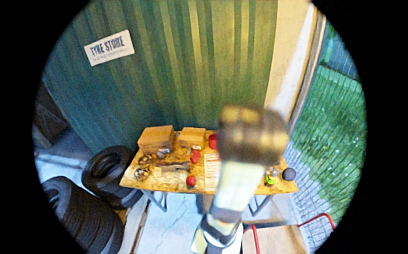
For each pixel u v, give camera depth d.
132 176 0.812
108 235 0.782
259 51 0.797
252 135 0.147
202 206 1.280
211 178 0.750
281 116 0.149
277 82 0.991
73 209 0.563
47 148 2.359
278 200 1.203
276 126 0.143
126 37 0.790
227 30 0.739
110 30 0.755
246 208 1.201
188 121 1.265
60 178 0.680
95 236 0.672
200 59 0.880
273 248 0.745
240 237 0.466
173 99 1.107
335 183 1.123
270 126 0.146
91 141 1.672
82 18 0.685
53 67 0.937
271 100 1.105
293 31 0.724
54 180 0.664
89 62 0.917
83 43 0.806
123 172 1.038
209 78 0.968
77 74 1.001
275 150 0.142
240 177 0.194
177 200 1.361
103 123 1.408
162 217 1.211
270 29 0.686
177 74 0.967
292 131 1.196
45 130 2.627
